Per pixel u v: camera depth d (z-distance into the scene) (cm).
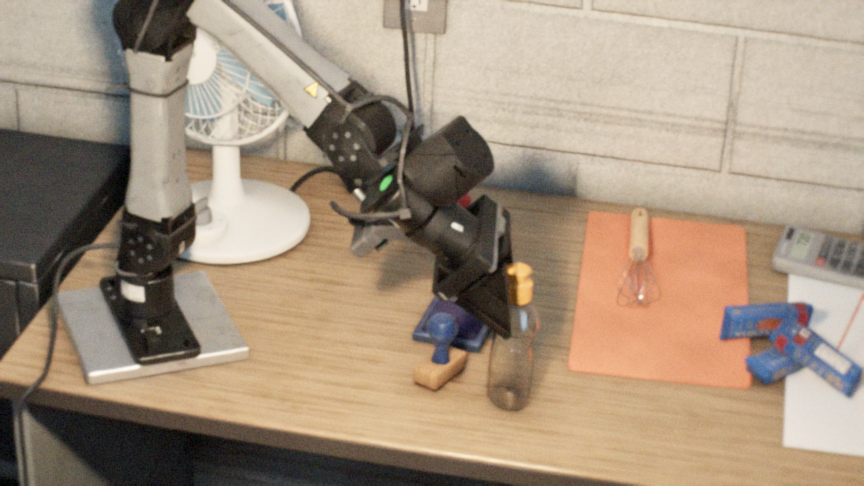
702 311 201.1
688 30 216.2
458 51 224.7
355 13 225.8
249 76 197.4
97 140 242.9
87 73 238.7
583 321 198.4
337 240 215.1
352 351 191.6
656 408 182.8
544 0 219.0
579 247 215.4
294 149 236.3
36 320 194.9
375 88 229.6
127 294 189.1
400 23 224.1
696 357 191.8
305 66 165.5
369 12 225.3
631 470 172.4
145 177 181.9
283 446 178.6
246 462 254.8
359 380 186.3
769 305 195.8
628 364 190.1
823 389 186.6
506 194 228.2
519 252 213.8
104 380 183.5
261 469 254.7
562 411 182.0
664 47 217.9
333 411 180.7
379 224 173.1
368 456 176.6
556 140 226.8
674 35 216.9
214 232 208.3
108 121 241.2
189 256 208.5
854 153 217.8
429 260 211.2
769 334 195.6
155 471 239.8
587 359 190.9
